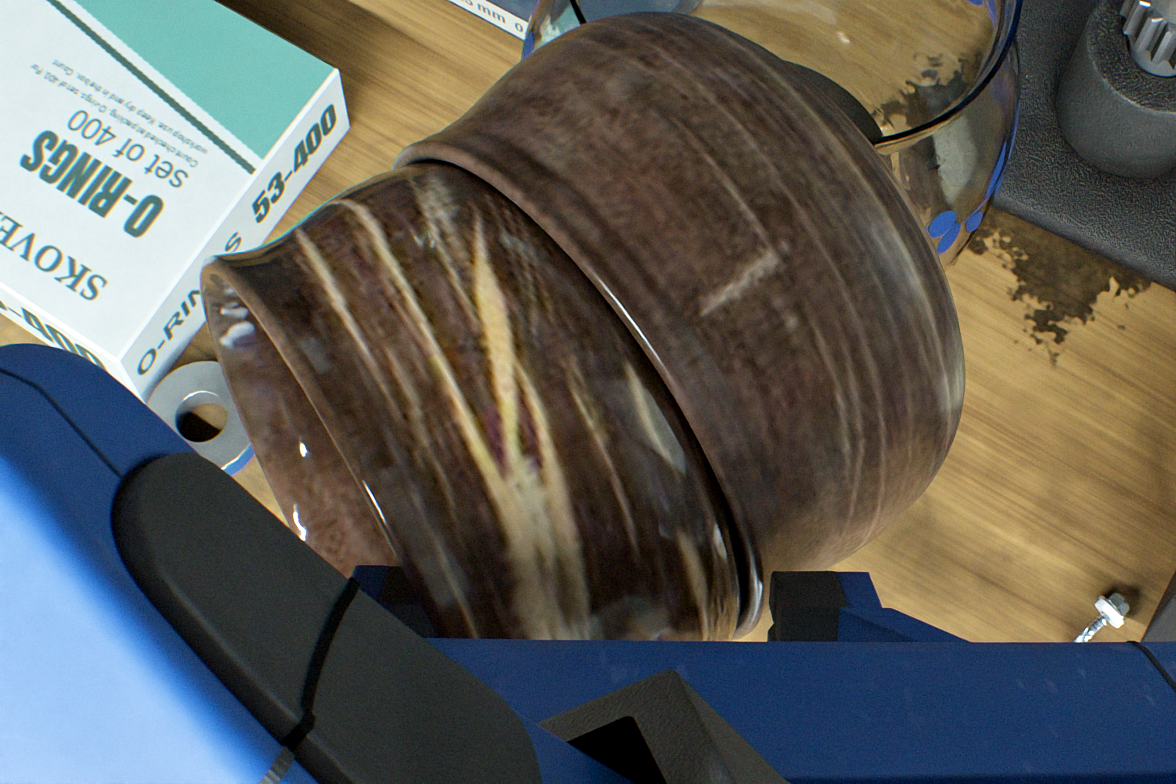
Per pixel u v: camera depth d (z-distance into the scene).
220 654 0.091
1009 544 0.694
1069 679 0.222
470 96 0.714
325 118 0.671
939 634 0.253
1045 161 0.733
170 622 0.090
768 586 0.281
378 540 0.323
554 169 0.259
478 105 0.282
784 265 0.262
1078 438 0.713
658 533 0.254
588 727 0.120
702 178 0.260
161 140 0.637
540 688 0.208
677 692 0.116
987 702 0.215
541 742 0.116
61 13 0.645
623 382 0.251
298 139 0.657
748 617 0.288
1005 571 0.691
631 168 0.260
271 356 0.301
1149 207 0.735
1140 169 0.731
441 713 0.107
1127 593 0.697
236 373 0.300
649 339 0.252
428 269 0.247
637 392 0.252
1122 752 0.205
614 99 0.265
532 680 0.210
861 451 0.277
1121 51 0.694
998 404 0.711
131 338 0.612
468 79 0.716
